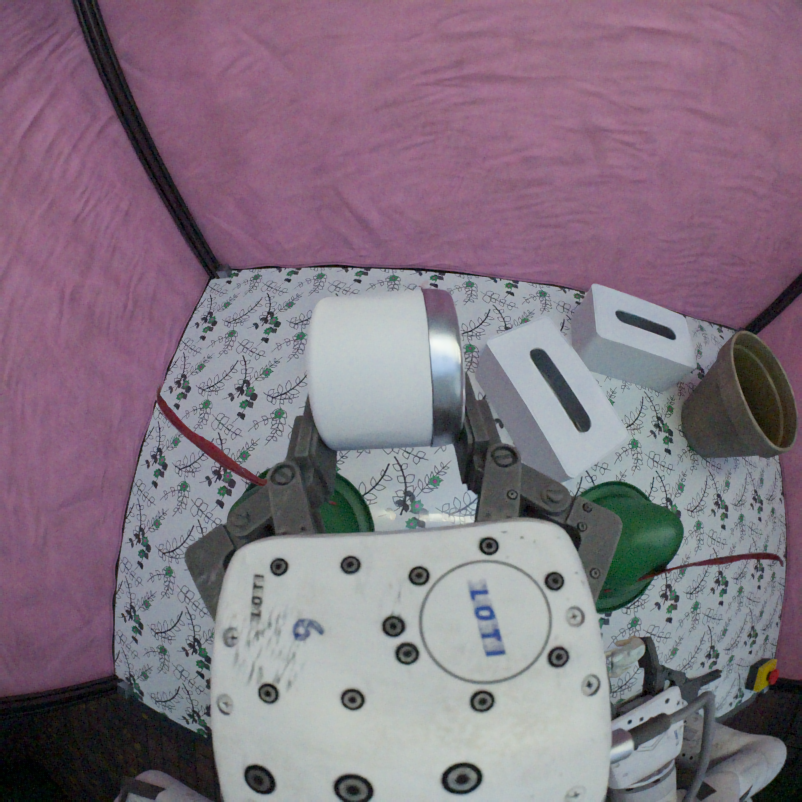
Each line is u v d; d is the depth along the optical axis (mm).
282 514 94
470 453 115
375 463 543
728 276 503
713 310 619
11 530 221
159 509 506
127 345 505
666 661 344
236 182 520
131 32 170
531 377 474
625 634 387
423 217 592
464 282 703
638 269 594
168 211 541
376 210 583
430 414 108
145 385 567
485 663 52
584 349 558
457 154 453
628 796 87
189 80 302
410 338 104
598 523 90
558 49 247
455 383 104
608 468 519
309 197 563
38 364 297
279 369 624
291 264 732
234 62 290
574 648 52
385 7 230
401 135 433
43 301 290
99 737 557
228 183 522
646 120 297
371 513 508
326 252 704
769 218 320
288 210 588
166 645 392
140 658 370
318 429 113
